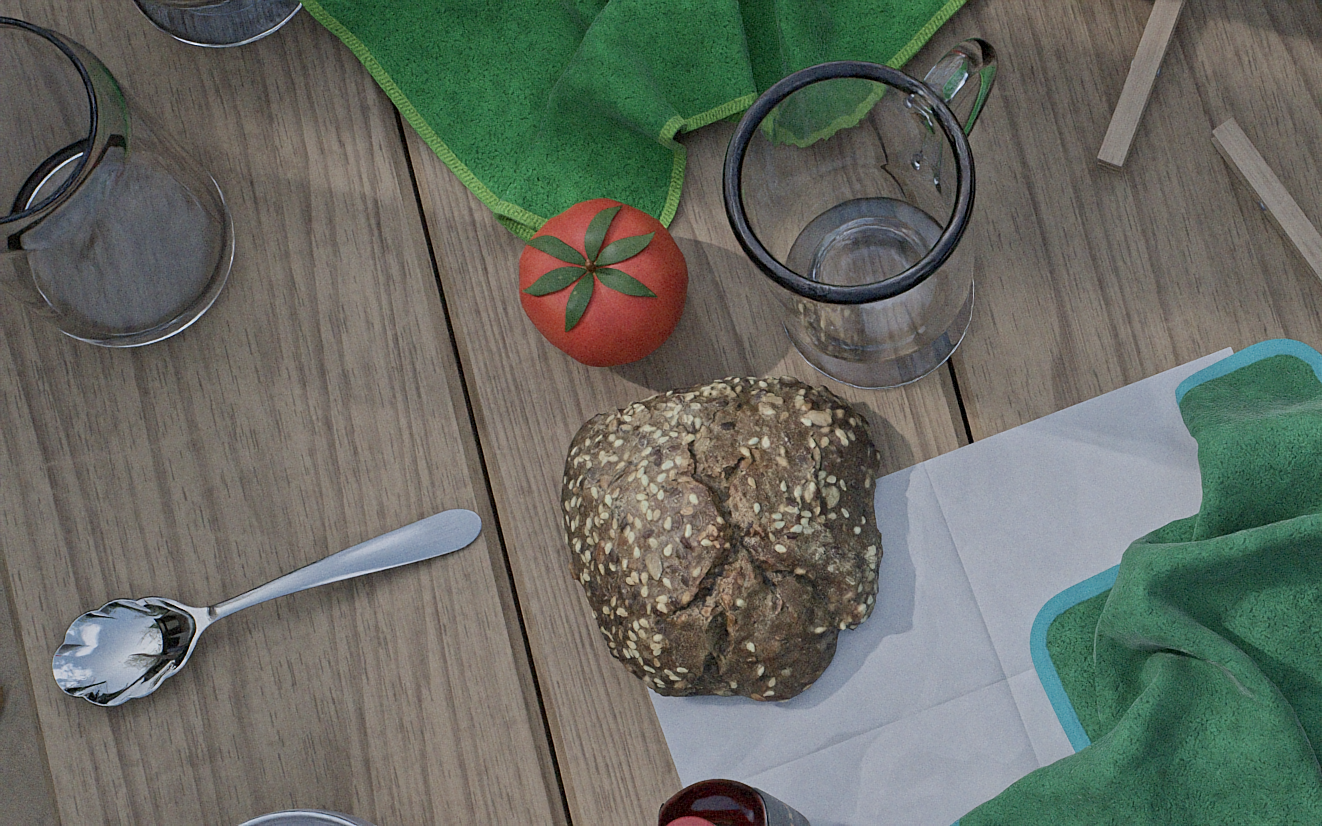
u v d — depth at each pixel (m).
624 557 0.926
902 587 0.961
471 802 0.944
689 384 0.972
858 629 0.958
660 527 0.922
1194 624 0.927
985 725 0.953
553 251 0.935
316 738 0.947
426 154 0.985
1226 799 0.937
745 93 0.970
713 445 0.931
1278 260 0.986
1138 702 0.926
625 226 0.939
